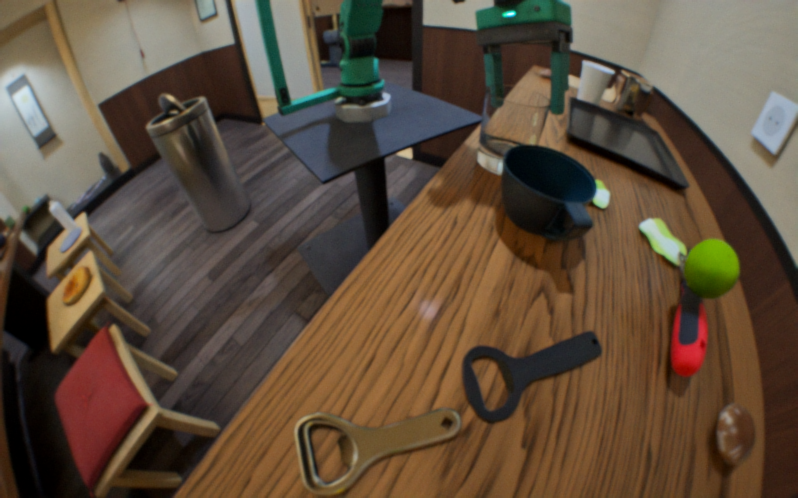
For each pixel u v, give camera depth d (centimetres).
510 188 23.7
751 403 10.5
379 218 106.0
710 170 31.4
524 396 15.9
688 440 11.0
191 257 132.9
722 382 13.0
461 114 75.8
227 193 135.2
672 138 48.5
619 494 10.1
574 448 13.0
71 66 98.8
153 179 200.0
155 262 130.2
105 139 163.8
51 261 80.5
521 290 21.6
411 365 17.8
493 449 13.7
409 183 172.2
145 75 173.1
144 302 110.8
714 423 11.0
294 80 195.8
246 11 159.6
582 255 24.0
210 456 12.5
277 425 14.7
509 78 118.6
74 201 173.0
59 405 34.2
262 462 12.9
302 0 137.0
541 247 24.8
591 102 55.3
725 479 7.4
